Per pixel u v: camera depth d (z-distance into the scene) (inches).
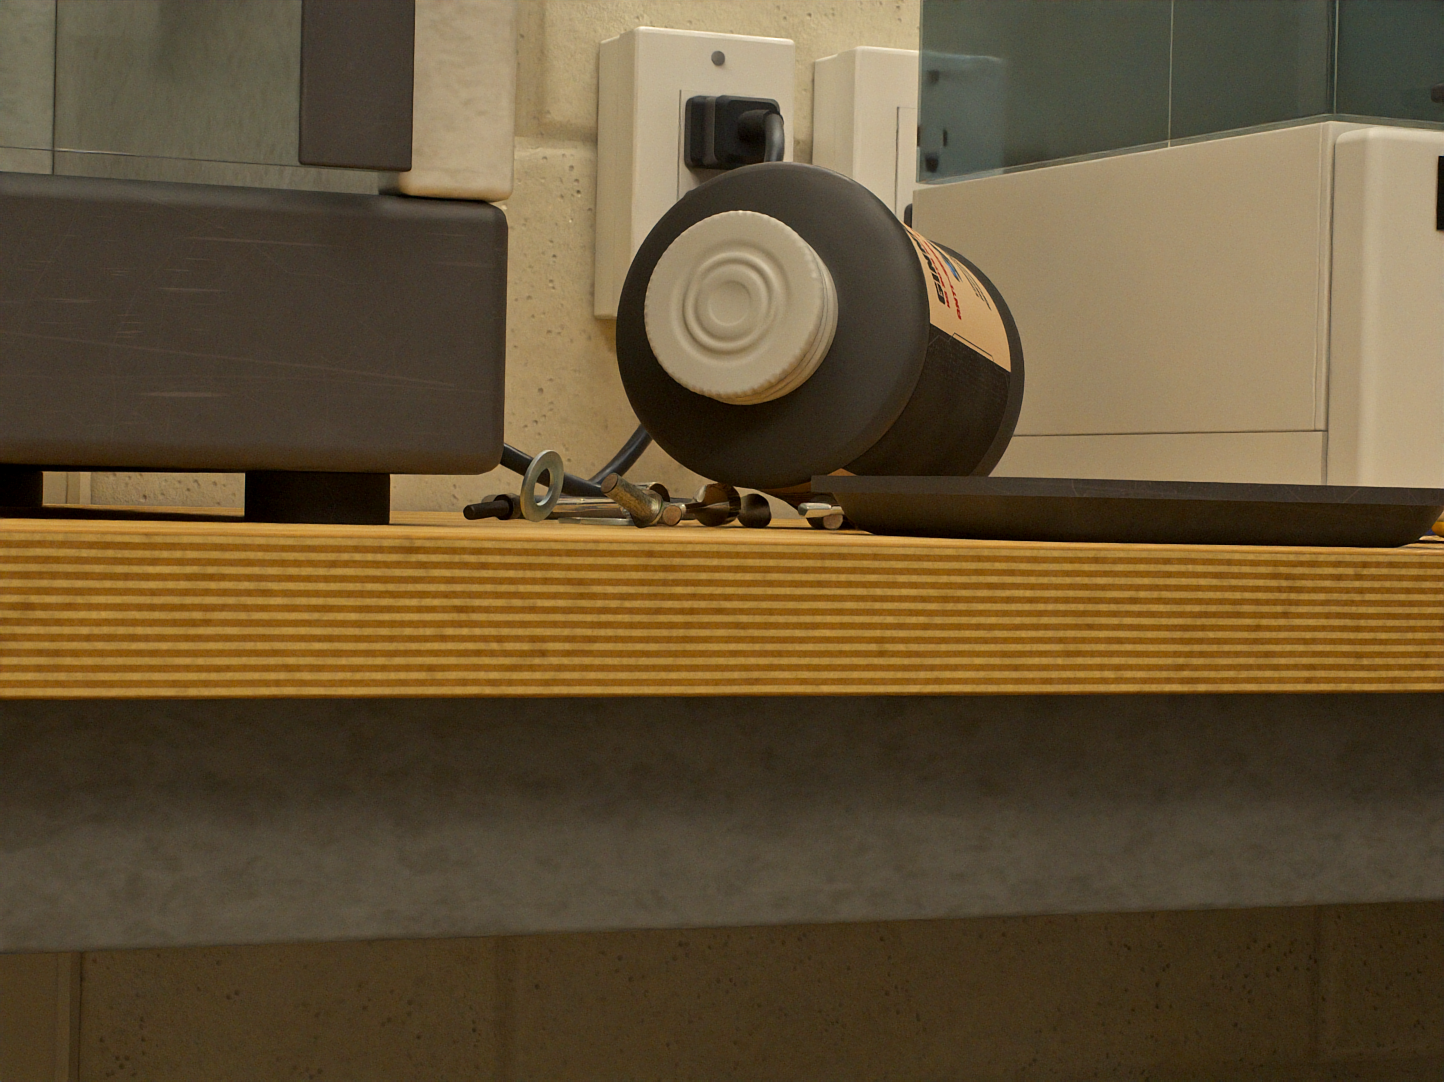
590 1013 54.10
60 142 44.06
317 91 28.26
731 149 51.42
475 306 29.36
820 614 24.95
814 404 34.34
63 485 50.22
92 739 24.11
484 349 29.41
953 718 27.13
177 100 38.65
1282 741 28.50
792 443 34.42
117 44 41.31
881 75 54.00
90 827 24.12
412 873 25.18
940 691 25.40
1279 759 28.49
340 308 28.84
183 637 22.87
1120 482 28.10
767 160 50.06
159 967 51.03
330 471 29.13
